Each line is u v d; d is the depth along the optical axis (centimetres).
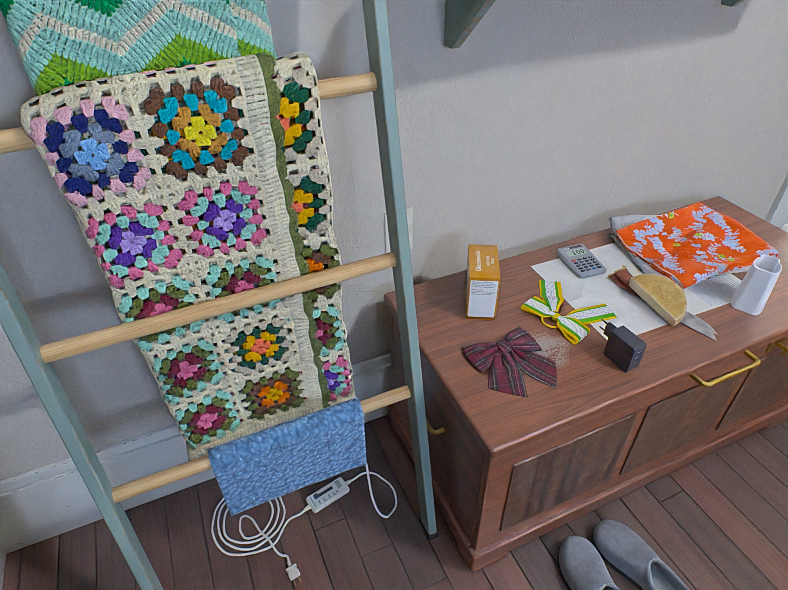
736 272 129.6
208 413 104.2
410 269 97.5
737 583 122.8
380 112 85.4
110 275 80.4
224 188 79.2
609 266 132.9
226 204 81.1
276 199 84.8
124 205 76.0
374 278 130.6
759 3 129.6
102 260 78.8
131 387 120.0
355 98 102.3
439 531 133.6
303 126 82.9
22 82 79.9
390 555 129.2
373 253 125.9
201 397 101.4
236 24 78.9
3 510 122.9
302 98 77.0
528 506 115.7
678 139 146.1
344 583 124.5
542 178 134.0
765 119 156.3
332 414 106.8
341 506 139.1
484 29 104.8
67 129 68.6
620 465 125.1
